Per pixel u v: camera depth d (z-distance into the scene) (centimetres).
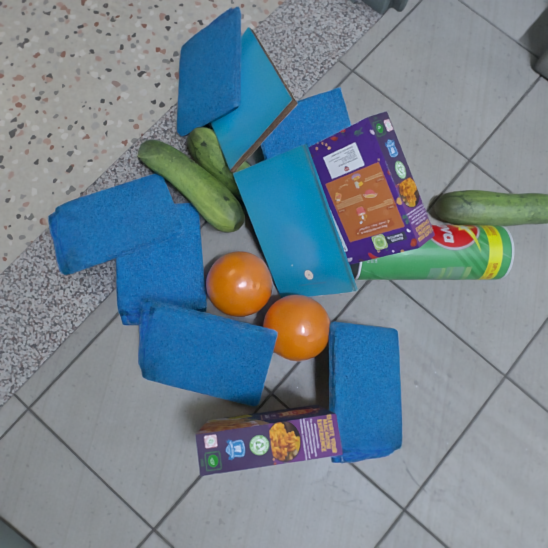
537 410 55.6
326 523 52.5
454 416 55.2
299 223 50.5
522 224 60.3
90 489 52.6
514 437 54.9
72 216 56.0
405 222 43.0
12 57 63.4
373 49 65.2
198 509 52.5
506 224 57.5
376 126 41.9
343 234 48.2
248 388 52.5
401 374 56.1
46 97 62.3
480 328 57.4
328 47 64.9
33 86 62.6
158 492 52.8
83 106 62.2
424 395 55.7
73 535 51.6
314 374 55.9
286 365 56.0
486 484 53.8
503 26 66.4
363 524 52.6
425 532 52.6
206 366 52.2
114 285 57.4
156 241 54.4
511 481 53.9
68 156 60.7
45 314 56.5
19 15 64.8
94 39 64.3
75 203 57.1
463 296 58.2
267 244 54.8
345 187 45.7
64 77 63.0
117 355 55.8
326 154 45.6
